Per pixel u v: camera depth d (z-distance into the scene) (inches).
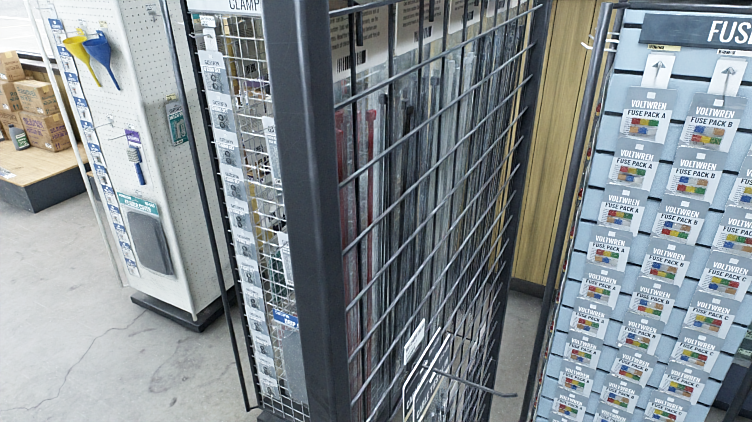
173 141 83.04
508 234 35.58
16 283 116.44
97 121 84.68
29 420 82.71
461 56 18.27
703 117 32.09
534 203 100.36
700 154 33.05
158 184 84.12
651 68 32.46
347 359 13.76
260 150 65.27
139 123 79.20
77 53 74.44
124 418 82.88
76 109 86.19
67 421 82.47
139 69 74.83
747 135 31.63
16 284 116.10
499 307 38.87
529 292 110.00
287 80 9.40
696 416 42.27
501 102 24.72
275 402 78.35
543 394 49.49
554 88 88.66
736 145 32.17
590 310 42.38
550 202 98.60
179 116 82.69
